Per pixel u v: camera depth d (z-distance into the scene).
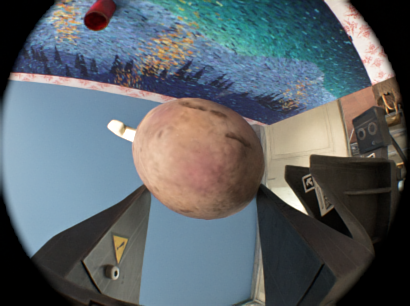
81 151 0.552
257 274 0.770
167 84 0.610
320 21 0.278
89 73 0.502
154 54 0.453
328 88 0.541
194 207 0.073
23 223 0.364
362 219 0.085
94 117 0.597
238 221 0.820
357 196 0.090
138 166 0.079
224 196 0.069
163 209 0.664
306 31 0.323
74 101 0.562
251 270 0.801
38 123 0.471
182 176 0.065
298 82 0.543
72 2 0.221
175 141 0.063
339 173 0.096
